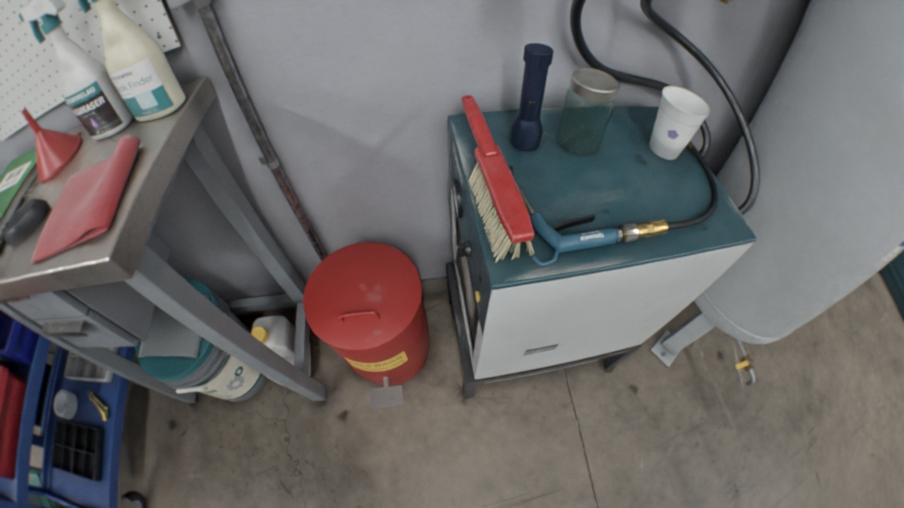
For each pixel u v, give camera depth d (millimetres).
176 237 811
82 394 806
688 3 473
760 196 574
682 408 950
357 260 833
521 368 808
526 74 462
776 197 530
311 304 778
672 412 948
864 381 836
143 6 347
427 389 1054
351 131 655
